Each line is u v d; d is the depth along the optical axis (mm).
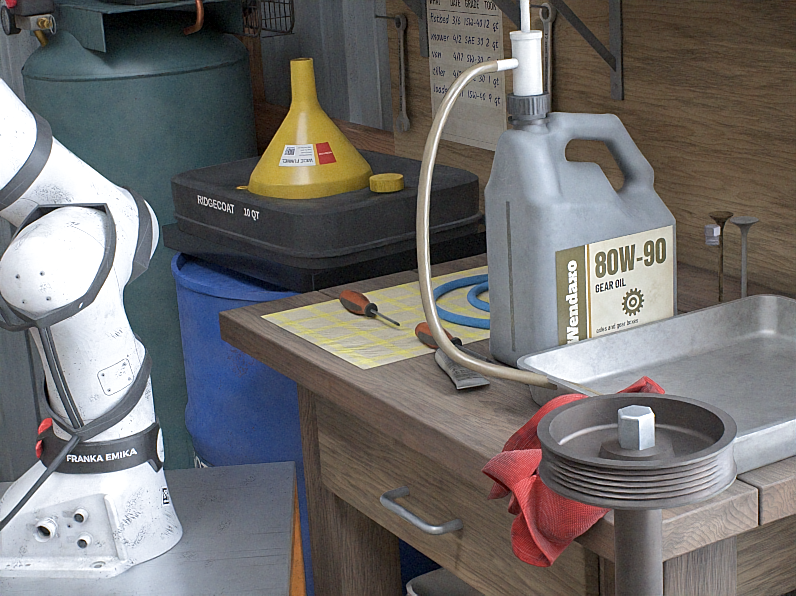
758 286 1870
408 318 1828
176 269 2220
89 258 1491
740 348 1643
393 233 2085
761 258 1873
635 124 2034
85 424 1586
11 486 1670
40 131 1555
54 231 1487
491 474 1308
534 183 1529
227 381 2151
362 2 2720
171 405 2704
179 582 1573
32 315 1478
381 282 1993
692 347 1636
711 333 1648
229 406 2163
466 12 2335
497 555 1535
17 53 3001
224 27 2674
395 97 2576
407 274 2023
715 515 1274
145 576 1591
